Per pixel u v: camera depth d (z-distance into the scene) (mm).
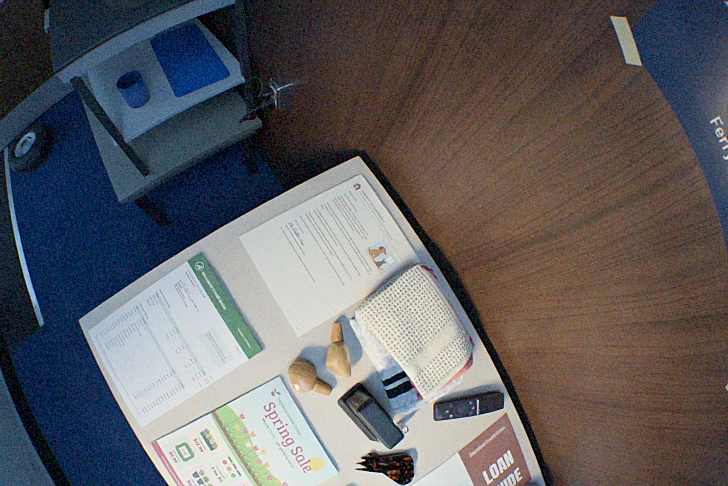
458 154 404
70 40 441
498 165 347
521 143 293
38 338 1222
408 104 429
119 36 461
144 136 998
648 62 73
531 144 280
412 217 621
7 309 1232
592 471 371
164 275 554
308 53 564
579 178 242
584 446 388
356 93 526
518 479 514
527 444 529
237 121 1018
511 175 336
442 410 522
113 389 517
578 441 404
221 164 1387
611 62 118
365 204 586
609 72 129
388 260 571
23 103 1218
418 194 556
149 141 995
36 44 939
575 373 373
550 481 535
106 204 1337
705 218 88
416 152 488
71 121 1412
